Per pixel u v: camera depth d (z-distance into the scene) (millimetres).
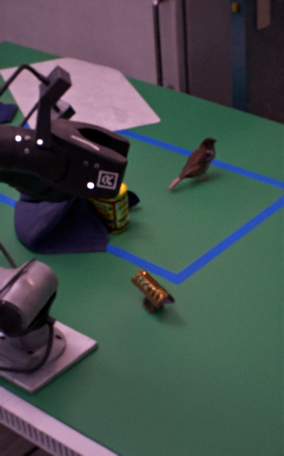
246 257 1753
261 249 1771
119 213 1818
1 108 2291
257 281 1692
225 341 1565
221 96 2965
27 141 1379
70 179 1397
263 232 1816
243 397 1454
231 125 2175
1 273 1493
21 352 1514
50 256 1793
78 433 1416
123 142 1434
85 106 2295
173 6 2654
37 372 1512
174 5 2652
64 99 2334
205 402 1450
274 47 2270
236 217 1864
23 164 1386
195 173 1958
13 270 1506
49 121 1348
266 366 1508
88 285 1713
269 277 1699
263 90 2300
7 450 2394
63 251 1801
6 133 1376
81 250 1799
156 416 1432
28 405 1471
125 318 1630
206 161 1957
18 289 1470
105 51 2921
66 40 3016
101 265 1760
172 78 2787
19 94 2374
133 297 1676
